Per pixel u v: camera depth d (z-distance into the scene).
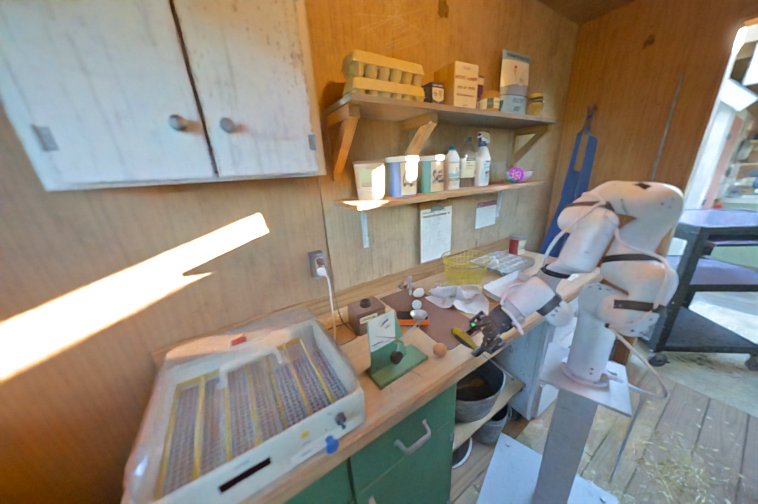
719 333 1.820
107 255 0.674
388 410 0.631
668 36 1.322
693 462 1.231
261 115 0.607
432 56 1.072
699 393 1.584
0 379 0.624
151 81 0.493
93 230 0.648
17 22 0.397
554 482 0.948
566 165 1.834
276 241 0.908
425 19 1.011
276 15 0.575
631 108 1.494
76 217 0.626
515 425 1.451
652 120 1.435
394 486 0.742
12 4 0.391
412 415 0.700
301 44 0.633
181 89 0.519
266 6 0.561
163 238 0.730
